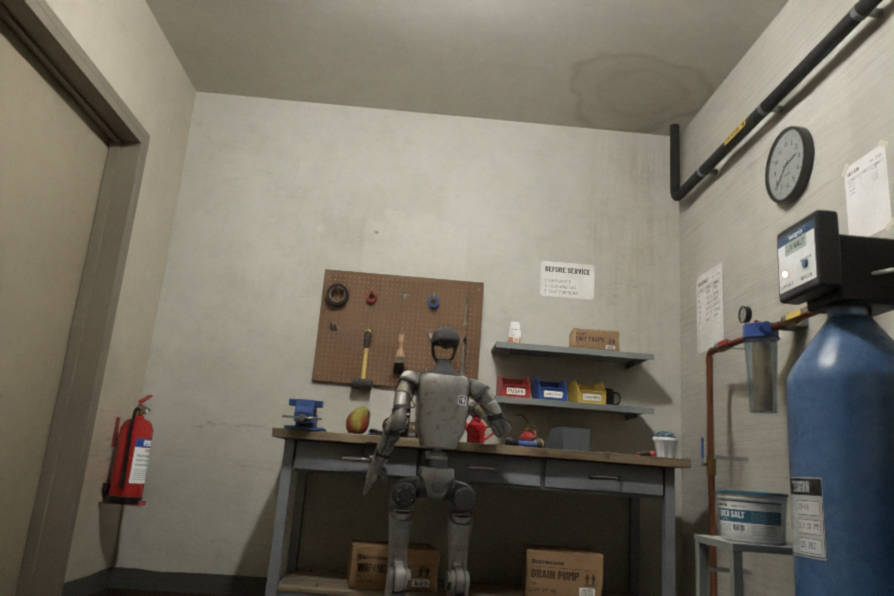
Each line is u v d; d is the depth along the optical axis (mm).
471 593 3012
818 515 1574
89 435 2963
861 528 1505
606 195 3934
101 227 3113
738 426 3001
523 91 3694
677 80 3491
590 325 3746
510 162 3949
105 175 3172
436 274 3767
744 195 3130
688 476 3493
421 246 3800
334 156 3898
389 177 3887
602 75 3496
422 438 2653
